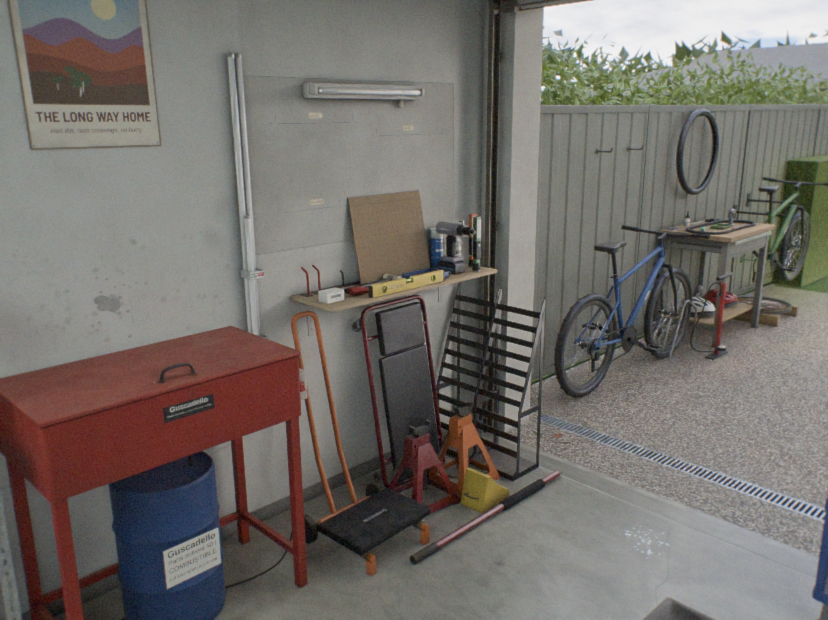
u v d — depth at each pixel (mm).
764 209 7113
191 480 2461
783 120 7029
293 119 2961
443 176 3639
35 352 2422
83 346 2529
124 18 2429
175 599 2469
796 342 5642
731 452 3829
